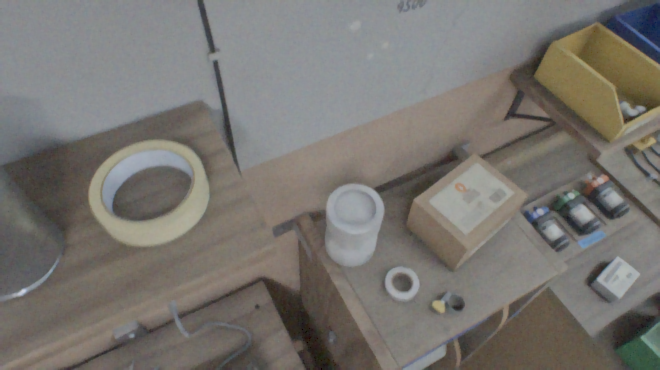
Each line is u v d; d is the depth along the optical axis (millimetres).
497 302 701
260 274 911
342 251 695
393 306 691
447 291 708
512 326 1101
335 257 715
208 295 869
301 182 727
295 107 584
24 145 436
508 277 725
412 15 562
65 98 420
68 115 435
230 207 420
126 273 380
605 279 893
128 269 382
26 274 355
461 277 722
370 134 719
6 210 317
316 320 998
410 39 594
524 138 1022
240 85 511
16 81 386
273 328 845
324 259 732
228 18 440
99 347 813
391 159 815
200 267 385
